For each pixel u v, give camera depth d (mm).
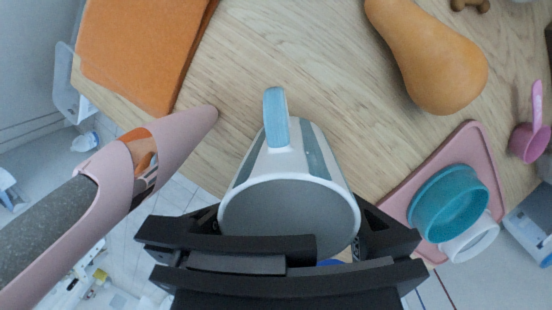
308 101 160
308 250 59
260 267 57
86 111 930
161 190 1441
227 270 56
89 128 1203
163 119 92
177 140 89
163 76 143
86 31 117
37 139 860
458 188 151
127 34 124
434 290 496
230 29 134
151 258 2164
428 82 99
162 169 75
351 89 152
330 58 141
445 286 471
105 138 1238
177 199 1471
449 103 95
